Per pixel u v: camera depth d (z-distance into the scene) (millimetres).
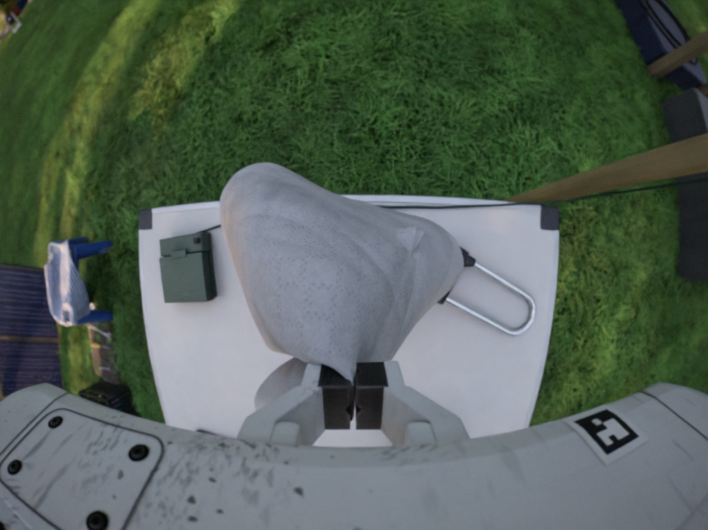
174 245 290
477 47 828
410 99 905
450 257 192
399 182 937
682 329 839
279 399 69
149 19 903
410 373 303
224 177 971
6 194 1168
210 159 990
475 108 858
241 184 149
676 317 844
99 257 1112
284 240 105
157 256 317
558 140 858
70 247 864
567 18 735
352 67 881
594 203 861
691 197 682
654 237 839
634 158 178
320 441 324
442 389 302
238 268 136
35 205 1109
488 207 275
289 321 92
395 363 89
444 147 875
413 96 894
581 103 814
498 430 302
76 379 1213
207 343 323
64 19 925
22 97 1065
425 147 918
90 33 924
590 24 720
